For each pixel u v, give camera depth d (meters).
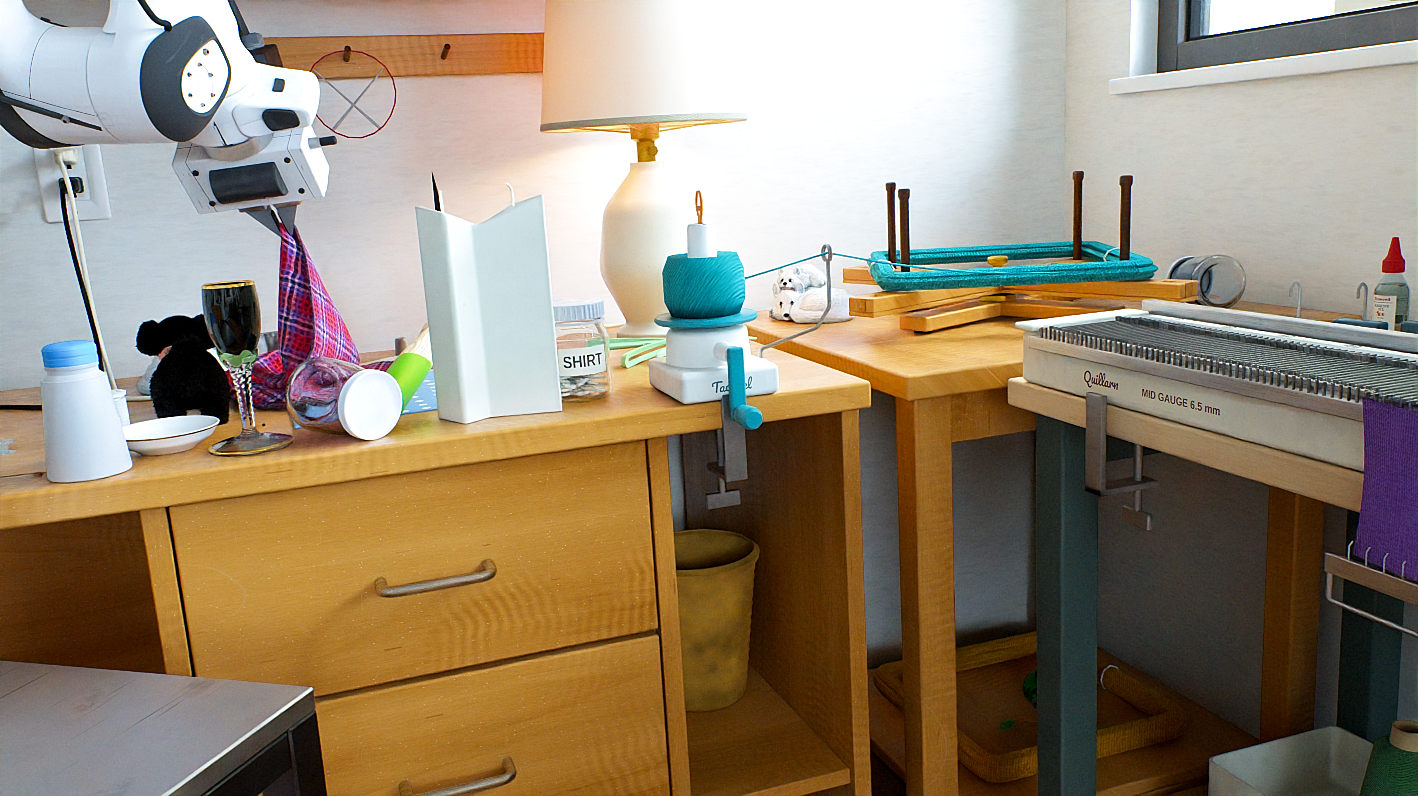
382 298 1.555
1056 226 1.891
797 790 1.248
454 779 1.103
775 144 1.704
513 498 1.074
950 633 1.271
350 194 1.518
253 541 1.003
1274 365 0.880
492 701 1.102
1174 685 1.785
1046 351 1.091
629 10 1.327
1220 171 1.569
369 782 1.076
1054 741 1.217
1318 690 1.525
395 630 1.059
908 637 1.285
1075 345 1.049
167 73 0.951
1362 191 1.370
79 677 0.814
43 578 1.431
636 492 1.114
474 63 1.524
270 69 1.115
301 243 1.221
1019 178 1.852
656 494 1.121
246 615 1.012
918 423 1.210
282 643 1.027
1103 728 1.576
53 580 1.435
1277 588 1.453
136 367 1.470
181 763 0.685
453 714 1.091
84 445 0.941
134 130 0.970
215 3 1.021
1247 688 1.642
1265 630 1.481
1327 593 0.808
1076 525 1.162
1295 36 1.487
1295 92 1.441
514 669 1.104
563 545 1.098
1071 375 1.078
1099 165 1.796
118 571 1.458
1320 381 0.820
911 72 1.756
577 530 1.101
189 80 0.971
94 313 1.350
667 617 1.149
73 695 0.786
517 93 1.567
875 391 1.833
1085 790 1.227
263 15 1.448
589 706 1.137
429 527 1.052
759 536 1.444
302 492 1.009
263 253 1.496
